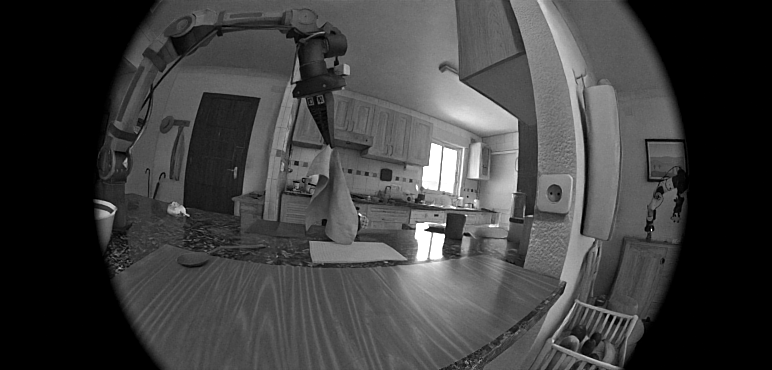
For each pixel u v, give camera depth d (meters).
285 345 0.112
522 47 0.412
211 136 1.879
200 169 1.821
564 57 0.327
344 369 0.103
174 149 1.502
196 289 0.124
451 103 2.773
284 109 1.547
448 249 0.515
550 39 0.306
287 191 1.892
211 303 0.119
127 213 0.149
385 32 1.465
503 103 0.770
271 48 1.627
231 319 0.114
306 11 0.289
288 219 1.918
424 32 1.403
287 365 0.091
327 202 0.500
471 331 0.163
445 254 0.466
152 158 1.333
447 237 0.714
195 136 1.751
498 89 0.669
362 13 1.227
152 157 1.330
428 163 2.983
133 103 0.102
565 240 0.287
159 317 0.054
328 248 0.400
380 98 2.965
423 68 1.997
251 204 1.492
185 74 1.513
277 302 0.171
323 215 0.517
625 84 0.829
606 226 0.262
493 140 3.776
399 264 0.371
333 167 0.469
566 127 0.305
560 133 0.320
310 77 0.354
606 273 1.088
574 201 0.282
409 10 1.158
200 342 0.066
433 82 2.271
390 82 2.426
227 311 0.121
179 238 0.208
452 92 2.434
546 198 0.338
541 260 0.328
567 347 0.252
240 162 2.108
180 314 0.077
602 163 0.285
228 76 1.903
